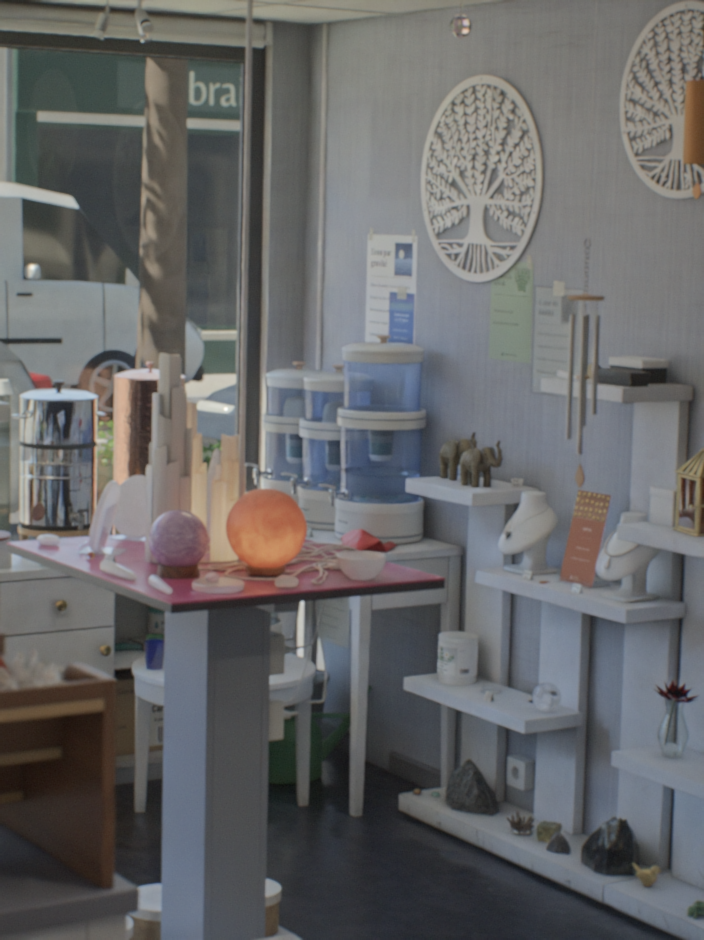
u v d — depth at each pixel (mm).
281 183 6896
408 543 6308
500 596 6066
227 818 4351
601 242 5668
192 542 4116
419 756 6533
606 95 5622
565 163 5784
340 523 6315
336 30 6747
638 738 5570
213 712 4303
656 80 5432
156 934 4641
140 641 6695
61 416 6253
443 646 6064
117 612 6713
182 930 4429
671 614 5362
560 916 5329
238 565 4258
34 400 6260
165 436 4286
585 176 5713
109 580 4108
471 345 6199
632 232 5558
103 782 2322
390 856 5794
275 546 4122
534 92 5887
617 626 5686
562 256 5814
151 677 5999
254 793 4379
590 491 5758
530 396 5967
